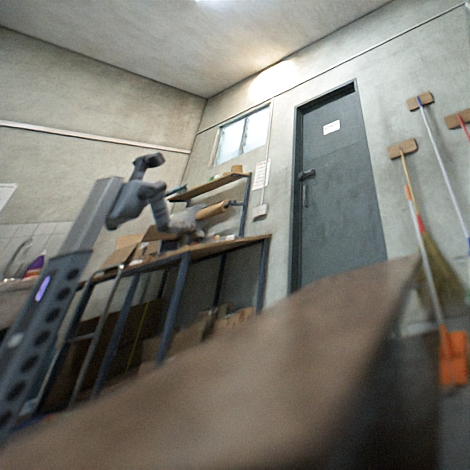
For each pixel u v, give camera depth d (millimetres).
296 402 251
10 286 1406
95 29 2330
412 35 2438
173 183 2787
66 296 1089
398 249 1516
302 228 1982
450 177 1600
